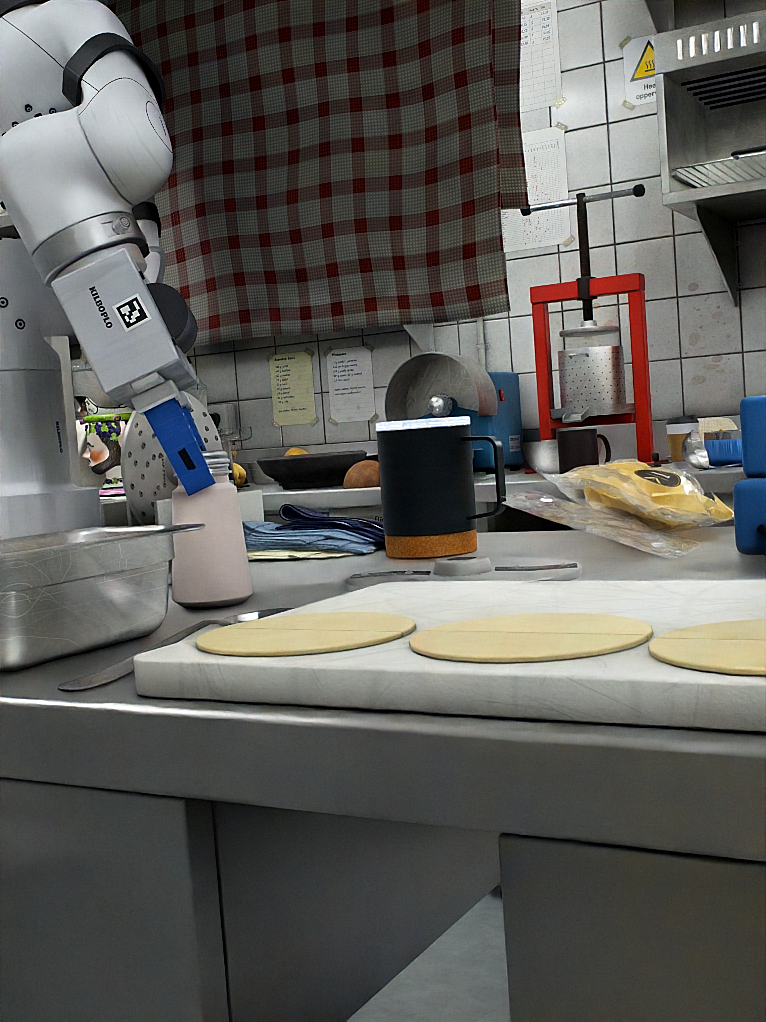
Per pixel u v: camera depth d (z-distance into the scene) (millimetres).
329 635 545
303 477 2801
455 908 752
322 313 1033
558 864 438
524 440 3137
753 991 406
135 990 548
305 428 3490
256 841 570
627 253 2975
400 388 2927
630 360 2996
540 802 430
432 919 725
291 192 1038
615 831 417
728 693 408
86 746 538
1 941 589
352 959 642
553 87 3029
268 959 575
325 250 1026
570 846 435
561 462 2403
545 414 2838
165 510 1270
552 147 3044
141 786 524
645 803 411
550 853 439
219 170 1073
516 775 434
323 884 620
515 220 3111
